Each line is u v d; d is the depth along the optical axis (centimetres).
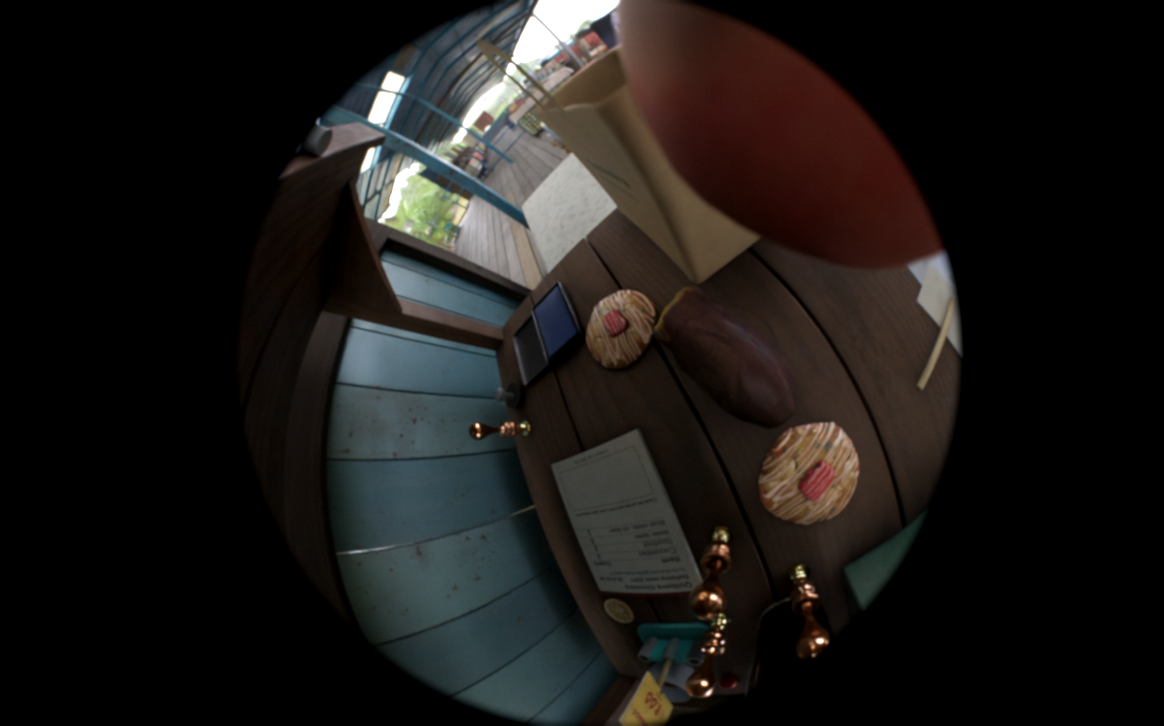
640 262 25.5
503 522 34.3
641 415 22.4
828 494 9.4
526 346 35.9
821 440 11.0
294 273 5.8
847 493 8.4
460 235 460.3
